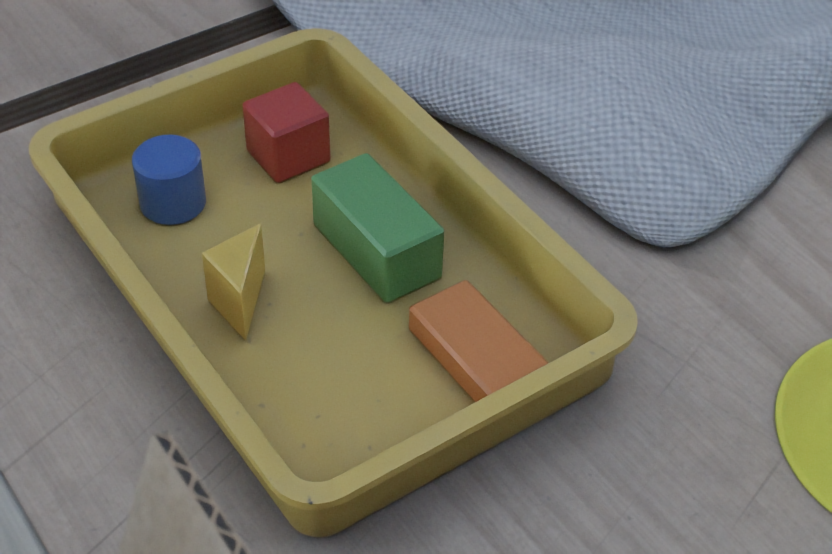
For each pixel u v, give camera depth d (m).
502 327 0.544
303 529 0.487
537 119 0.626
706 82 0.645
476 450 0.513
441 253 0.571
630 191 0.602
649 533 0.499
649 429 0.532
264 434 0.523
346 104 0.657
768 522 0.503
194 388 0.532
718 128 0.634
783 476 0.518
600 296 0.534
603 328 0.540
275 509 0.504
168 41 0.705
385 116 0.628
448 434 0.485
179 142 0.597
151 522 0.231
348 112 0.657
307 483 0.470
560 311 0.563
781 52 0.644
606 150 0.610
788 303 0.581
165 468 0.225
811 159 0.647
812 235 0.610
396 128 0.624
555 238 0.556
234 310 0.550
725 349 0.562
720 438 0.530
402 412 0.532
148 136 0.628
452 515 0.503
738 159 0.624
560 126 0.621
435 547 0.493
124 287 0.537
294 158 0.618
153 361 0.553
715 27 0.713
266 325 0.562
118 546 0.492
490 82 0.642
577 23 0.703
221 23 0.717
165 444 0.227
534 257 0.564
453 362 0.536
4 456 0.519
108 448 0.522
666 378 0.551
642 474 0.517
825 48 0.644
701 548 0.495
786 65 0.642
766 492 0.512
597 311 0.538
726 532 0.500
